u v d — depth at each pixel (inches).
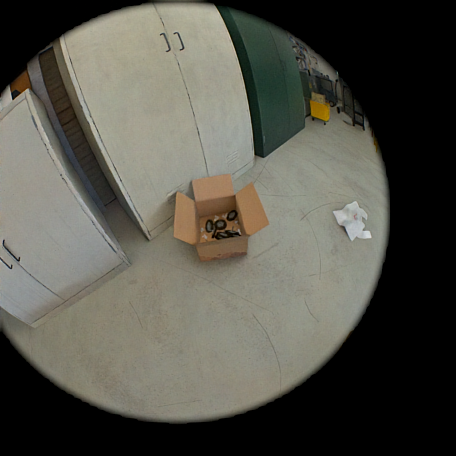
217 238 36.17
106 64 19.78
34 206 21.77
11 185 17.69
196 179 41.29
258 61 34.84
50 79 28.70
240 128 43.63
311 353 14.64
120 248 41.02
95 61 18.33
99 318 30.93
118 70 21.62
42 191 21.84
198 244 28.90
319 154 50.85
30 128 16.29
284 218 37.31
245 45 29.67
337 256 25.37
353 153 45.80
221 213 43.52
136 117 28.35
